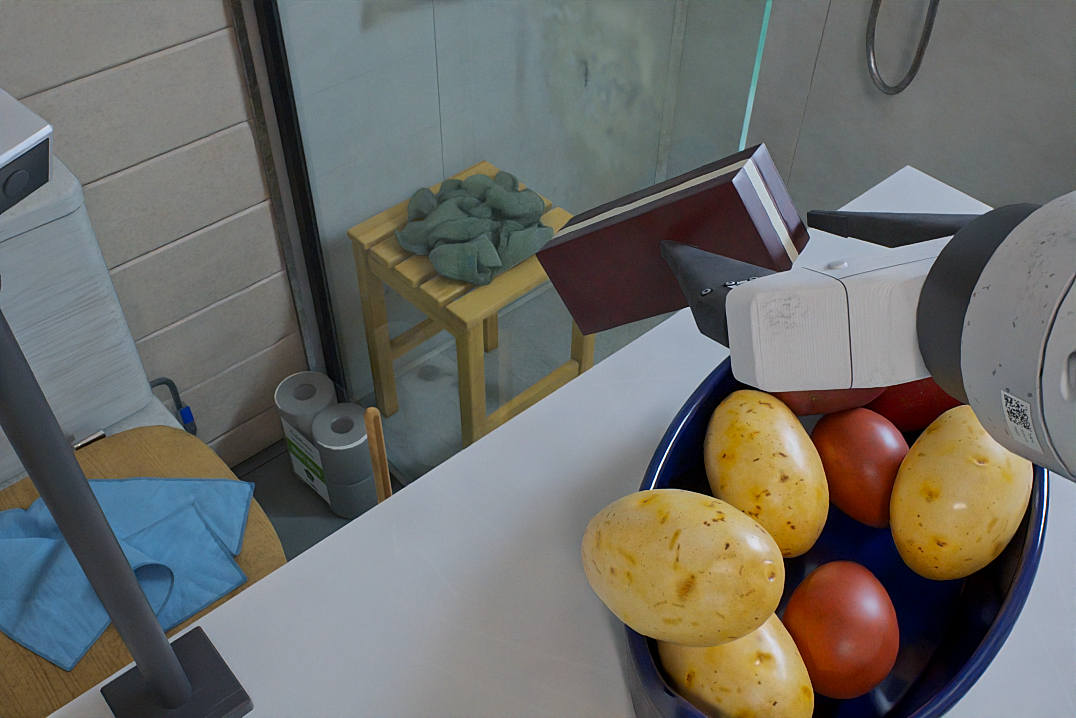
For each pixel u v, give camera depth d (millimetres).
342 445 1589
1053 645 567
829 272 292
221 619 576
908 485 540
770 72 1845
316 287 1647
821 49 1736
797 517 552
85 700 541
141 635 472
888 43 1630
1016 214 268
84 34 1198
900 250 304
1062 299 224
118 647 1049
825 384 290
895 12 1595
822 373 289
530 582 595
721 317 310
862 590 507
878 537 604
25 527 1131
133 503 1179
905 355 284
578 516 629
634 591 447
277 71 1365
